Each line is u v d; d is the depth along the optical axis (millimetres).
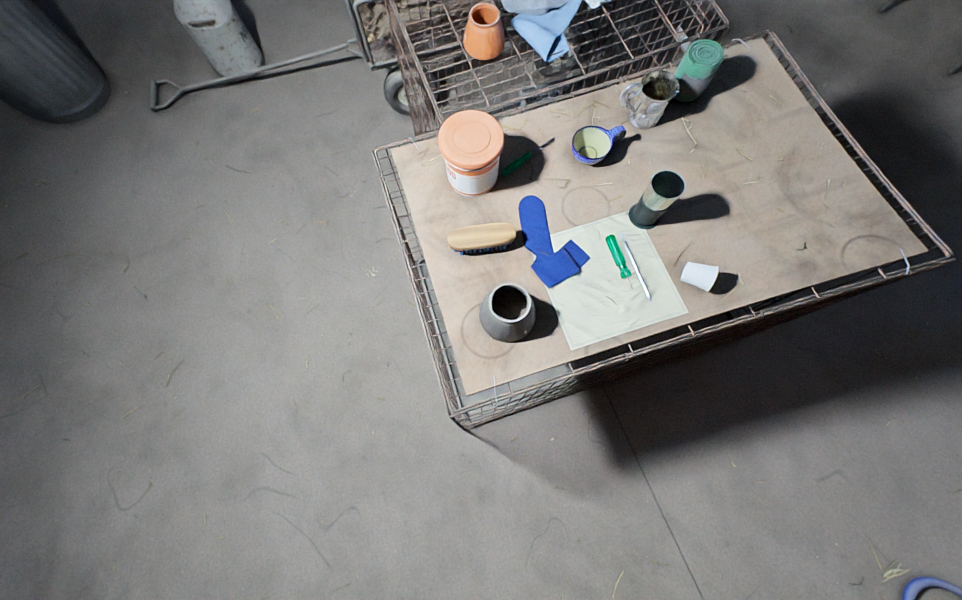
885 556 1550
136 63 2308
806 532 1567
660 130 1187
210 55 2159
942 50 2246
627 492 1604
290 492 1621
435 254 1072
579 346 987
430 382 1747
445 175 1150
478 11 1295
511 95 2241
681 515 1580
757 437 1667
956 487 1620
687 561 1535
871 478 1625
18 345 1826
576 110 1215
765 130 1178
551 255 1045
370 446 1668
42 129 2170
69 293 1897
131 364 1792
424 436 1677
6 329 1849
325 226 1996
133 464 1668
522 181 1141
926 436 1672
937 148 2073
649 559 1537
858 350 1775
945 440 1669
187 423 1711
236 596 1523
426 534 1566
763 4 2392
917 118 2128
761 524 1573
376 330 1824
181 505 1618
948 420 1691
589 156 1156
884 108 2153
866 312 1826
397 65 1991
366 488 1619
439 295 1034
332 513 1595
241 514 1602
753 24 2352
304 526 1583
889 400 1712
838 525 1576
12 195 2053
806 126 1178
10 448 1700
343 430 1689
